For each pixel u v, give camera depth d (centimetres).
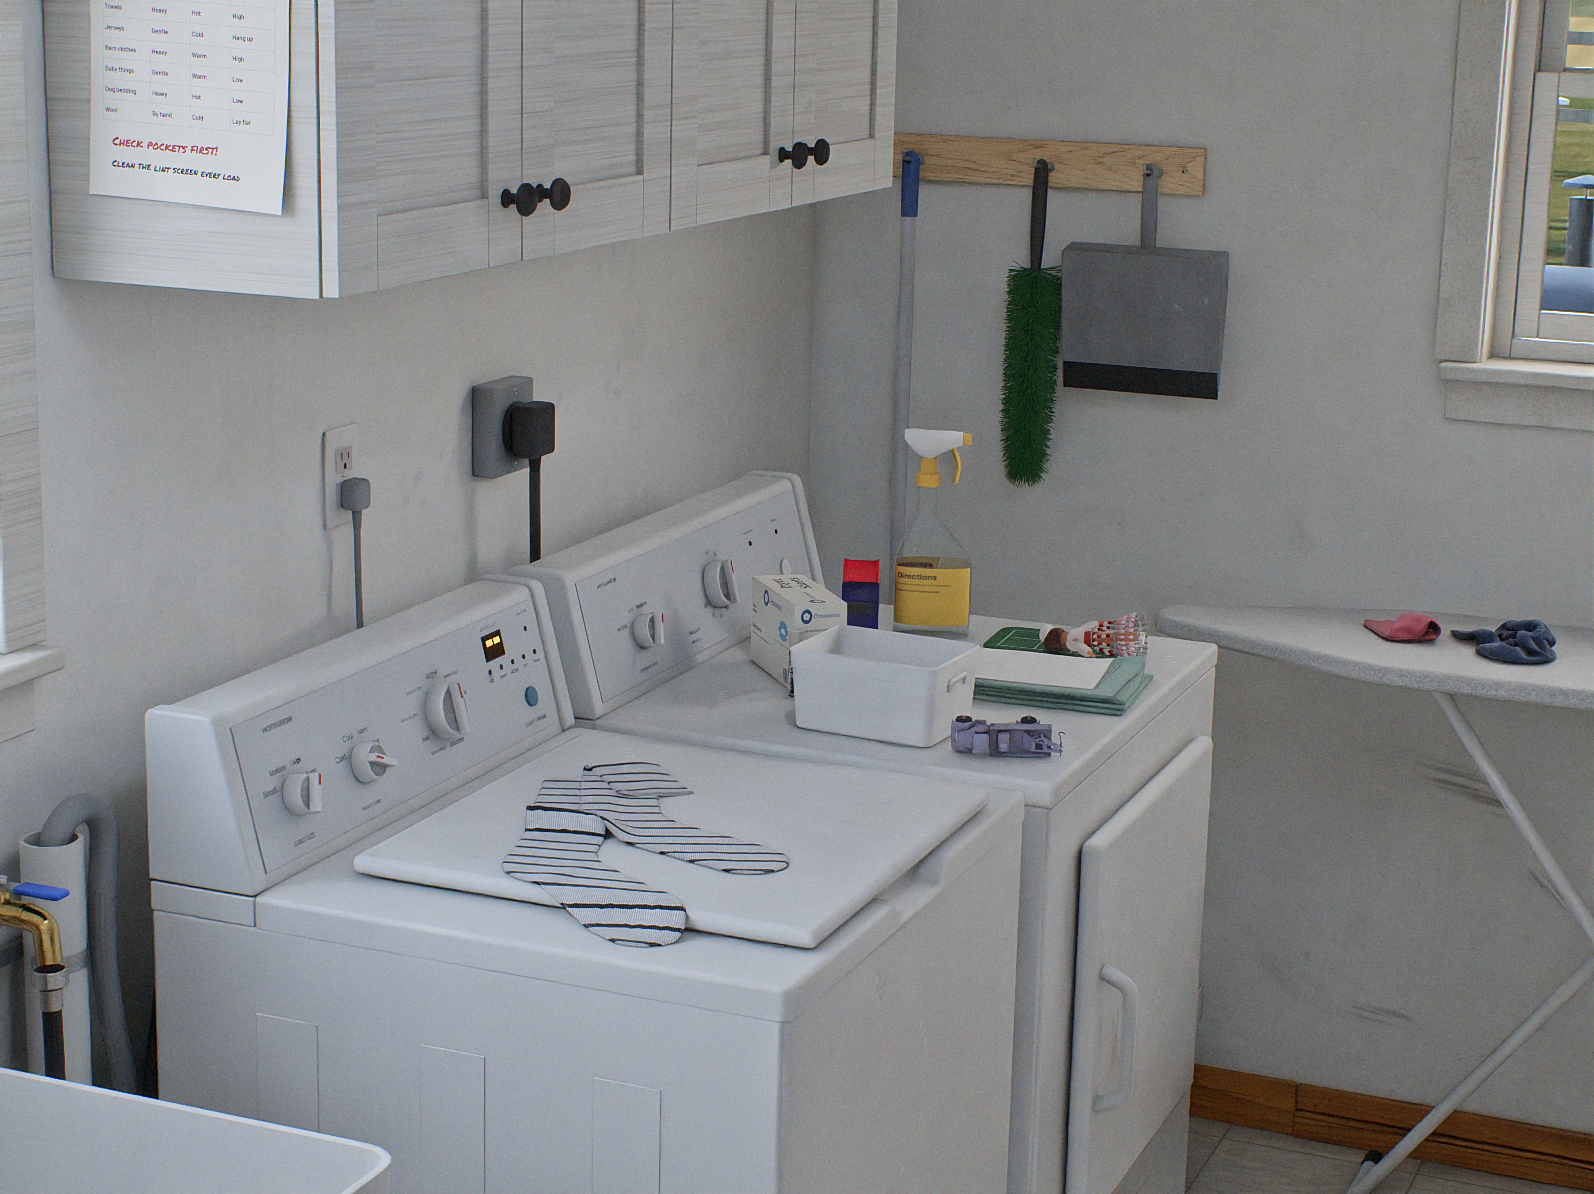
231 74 261.5
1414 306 417.8
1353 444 425.5
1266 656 399.2
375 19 264.5
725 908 269.9
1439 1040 439.3
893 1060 285.5
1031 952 325.3
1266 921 446.3
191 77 263.3
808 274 451.4
